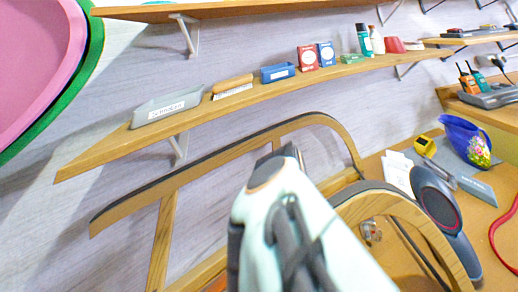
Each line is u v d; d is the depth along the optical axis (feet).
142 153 1.753
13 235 1.522
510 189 2.044
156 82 1.879
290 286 0.225
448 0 4.009
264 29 2.372
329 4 2.393
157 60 1.921
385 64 2.137
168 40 1.989
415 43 2.728
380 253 1.582
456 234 1.495
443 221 1.518
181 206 1.766
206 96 1.808
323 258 0.247
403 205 1.260
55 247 1.556
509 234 1.702
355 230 1.718
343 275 0.240
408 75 3.066
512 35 3.169
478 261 1.468
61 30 1.512
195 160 1.750
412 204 1.283
